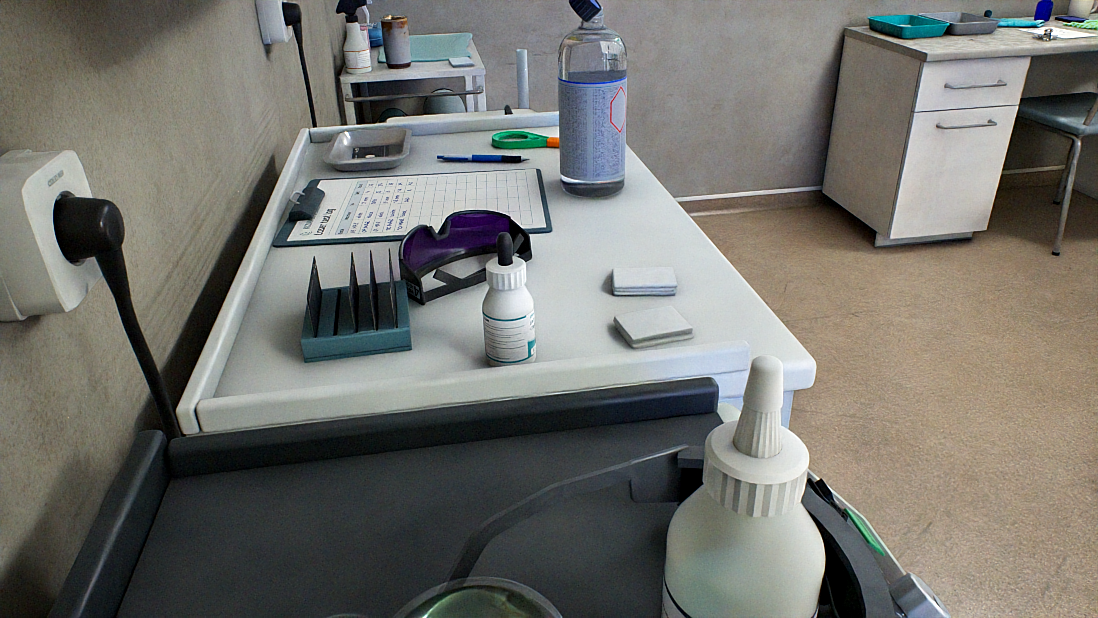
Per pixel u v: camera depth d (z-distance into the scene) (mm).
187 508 446
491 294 620
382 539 421
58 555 478
